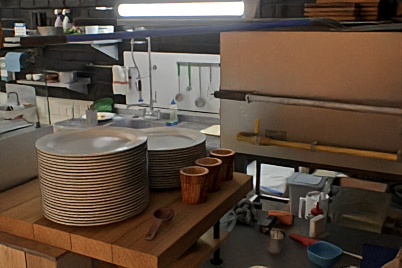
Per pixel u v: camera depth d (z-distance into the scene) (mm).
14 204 1364
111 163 1178
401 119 1580
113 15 4152
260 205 2102
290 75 1722
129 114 4322
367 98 1615
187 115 4029
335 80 1650
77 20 1554
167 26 3922
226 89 1857
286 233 1690
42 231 1227
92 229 1200
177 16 3857
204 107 3942
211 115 3932
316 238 1651
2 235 1287
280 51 1717
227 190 1468
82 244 1168
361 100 1626
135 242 1129
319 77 1674
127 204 1227
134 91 4243
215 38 3745
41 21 4565
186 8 3696
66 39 1501
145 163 1279
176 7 3736
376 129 1626
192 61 3889
